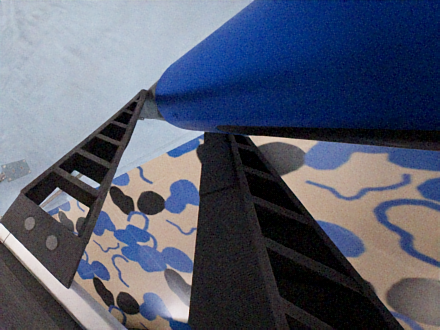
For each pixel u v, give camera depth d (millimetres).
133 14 249
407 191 134
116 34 266
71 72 322
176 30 219
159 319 253
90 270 323
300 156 165
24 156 423
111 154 74
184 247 228
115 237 288
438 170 127
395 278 140
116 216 285
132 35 252
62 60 334
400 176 136
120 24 262
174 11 219
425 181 130
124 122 89
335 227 156
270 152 177
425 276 132
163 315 249
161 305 250
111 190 287
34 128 395
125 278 281
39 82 376
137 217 264
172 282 239
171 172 232
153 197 248
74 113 324
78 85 314
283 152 172
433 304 131
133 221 268
